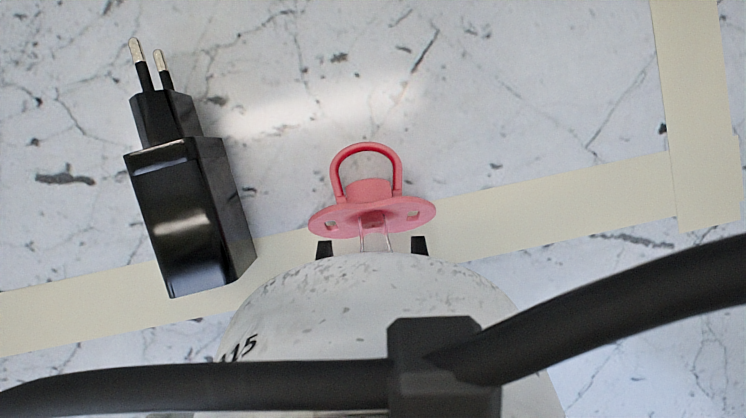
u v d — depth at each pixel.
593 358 0.193
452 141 0.180
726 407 0.197
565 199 0.183
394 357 0.052
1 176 0.179
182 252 0.147
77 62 0.174
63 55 0.174
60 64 0.174
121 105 0.176
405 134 0.179
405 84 0.177
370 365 0.051
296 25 0.173
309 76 0.176
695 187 0.183
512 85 0.177
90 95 0.176
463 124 0.179
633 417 0.197
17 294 0.186
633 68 0.177
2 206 0.181
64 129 0.177
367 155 0.180
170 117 0.146
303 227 0.184
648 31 0.175
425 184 0.182
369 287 0.093
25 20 0.172
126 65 0.174
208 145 0.157
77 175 0.180
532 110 0.179
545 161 0.182
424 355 0.051
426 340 0.053
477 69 0.177
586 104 0.179
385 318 0.085
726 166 0.182
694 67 0.177
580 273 0.188
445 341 0.053
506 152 0.181
